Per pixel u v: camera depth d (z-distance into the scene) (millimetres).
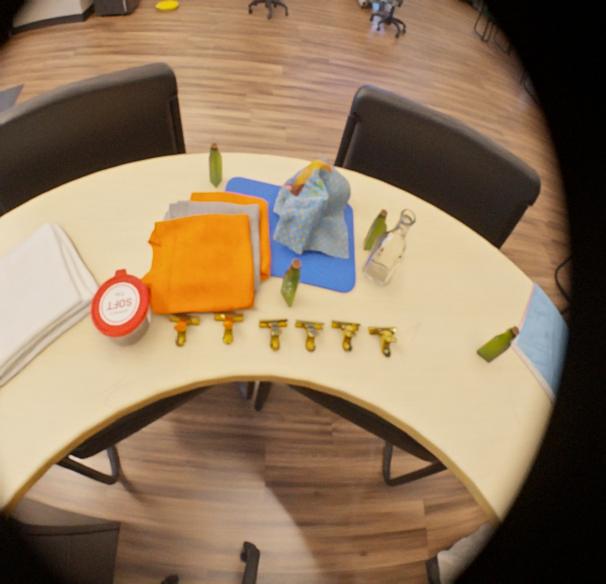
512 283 565
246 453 1037
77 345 432
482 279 562
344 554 892
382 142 760
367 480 1014
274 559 876
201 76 2399
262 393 910
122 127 709
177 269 487
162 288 469
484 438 403
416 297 526
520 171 629
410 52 3219
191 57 2583
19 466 338
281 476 1007
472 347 482
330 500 976
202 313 477
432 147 707
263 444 1057
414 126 700
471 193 720
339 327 483
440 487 1005
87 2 3019
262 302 496
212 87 2312
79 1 2853
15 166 615
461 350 478
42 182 673
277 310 491
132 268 510
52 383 399
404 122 706
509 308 531
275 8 3525
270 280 520
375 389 435
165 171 643
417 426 411
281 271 526
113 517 893
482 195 708
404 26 3520
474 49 3852
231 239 521
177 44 2725
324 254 554
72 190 596
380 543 910
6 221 541
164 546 869
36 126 597
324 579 852
